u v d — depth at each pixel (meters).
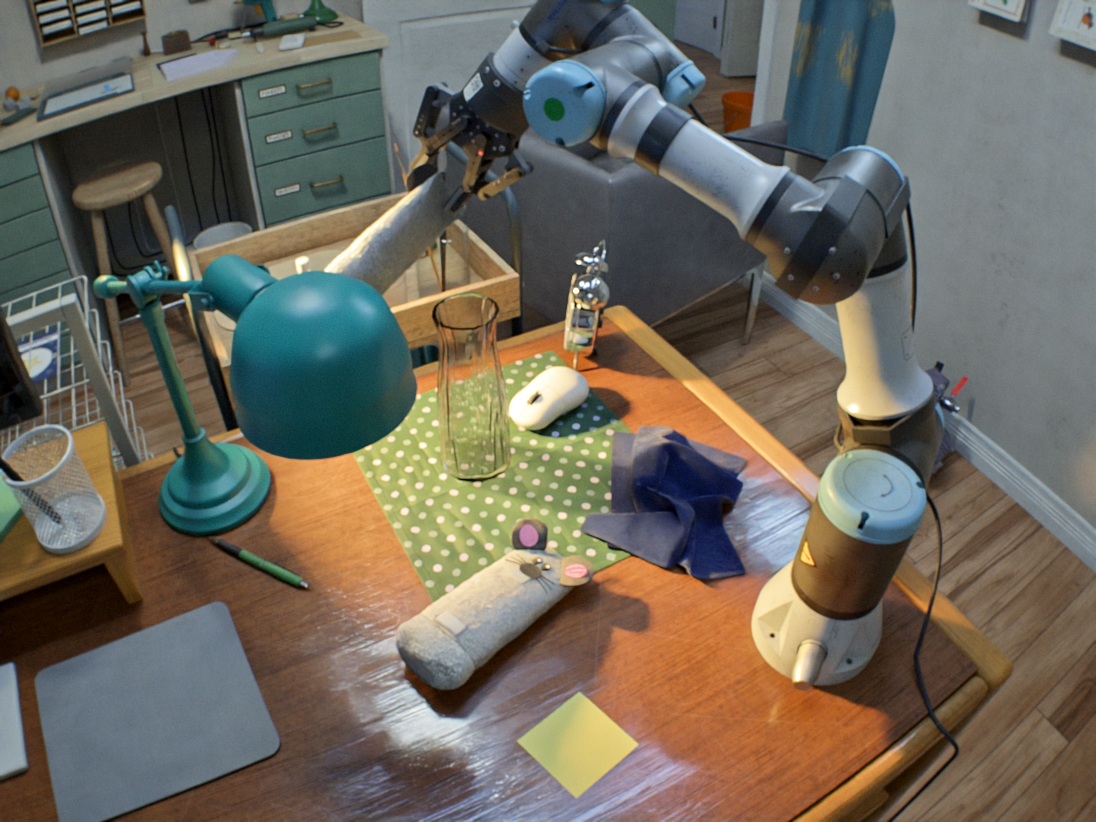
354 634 0.715
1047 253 1.552
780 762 0.613
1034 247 1.580
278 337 0.423
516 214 1.039
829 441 2.021
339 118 2.137
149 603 0.728
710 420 0.957
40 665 0.655
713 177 0.525
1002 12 1.363
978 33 1.489
